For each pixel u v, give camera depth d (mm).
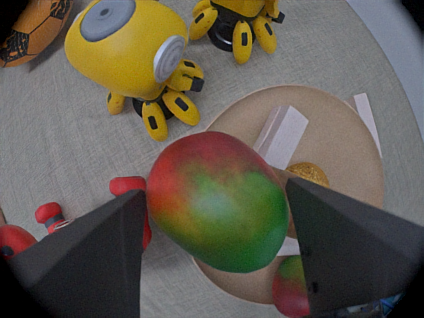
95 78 125
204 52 290
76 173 269
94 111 277
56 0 179
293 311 157
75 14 288
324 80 296
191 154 105
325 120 247
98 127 276
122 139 276
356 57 304
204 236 94
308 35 301
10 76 272
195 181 97
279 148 205
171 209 97
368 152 234
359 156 244
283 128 202
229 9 212
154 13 109
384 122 297
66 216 263
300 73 294
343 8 313
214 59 290
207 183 96
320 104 239
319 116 247
